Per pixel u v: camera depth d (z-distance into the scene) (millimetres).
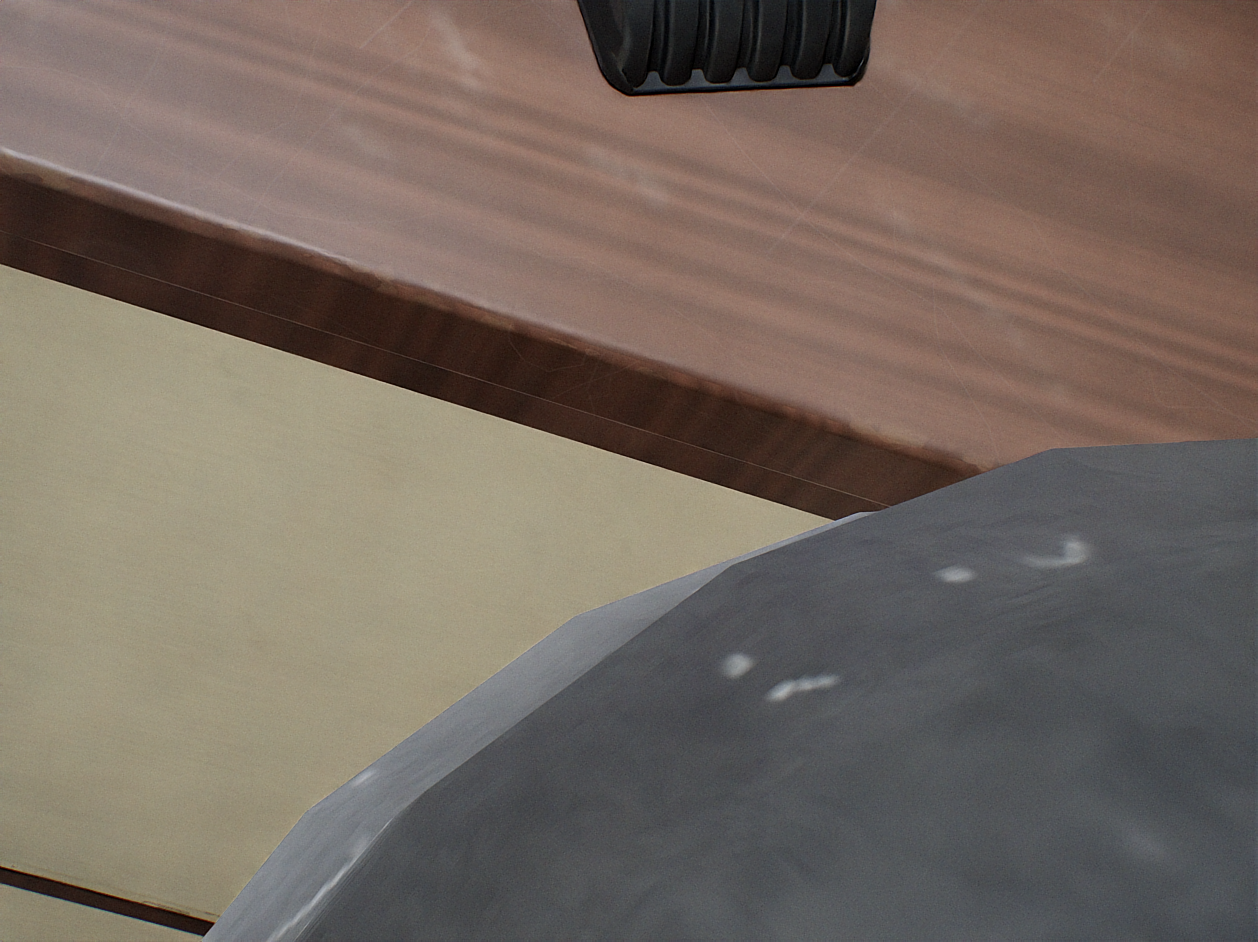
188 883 534
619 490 320
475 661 385
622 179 285
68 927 590
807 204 290
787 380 282
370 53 281
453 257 276
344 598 372
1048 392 290
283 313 284
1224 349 298
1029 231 296
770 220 288
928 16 302
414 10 284
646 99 289
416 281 274
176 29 276
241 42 278
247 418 323
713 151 289
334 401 314
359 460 328
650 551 335
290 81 278
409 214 277
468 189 279
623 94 288
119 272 293
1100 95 304
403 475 329
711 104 290
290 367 308
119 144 270
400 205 277
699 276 283
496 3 287
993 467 285
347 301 278
